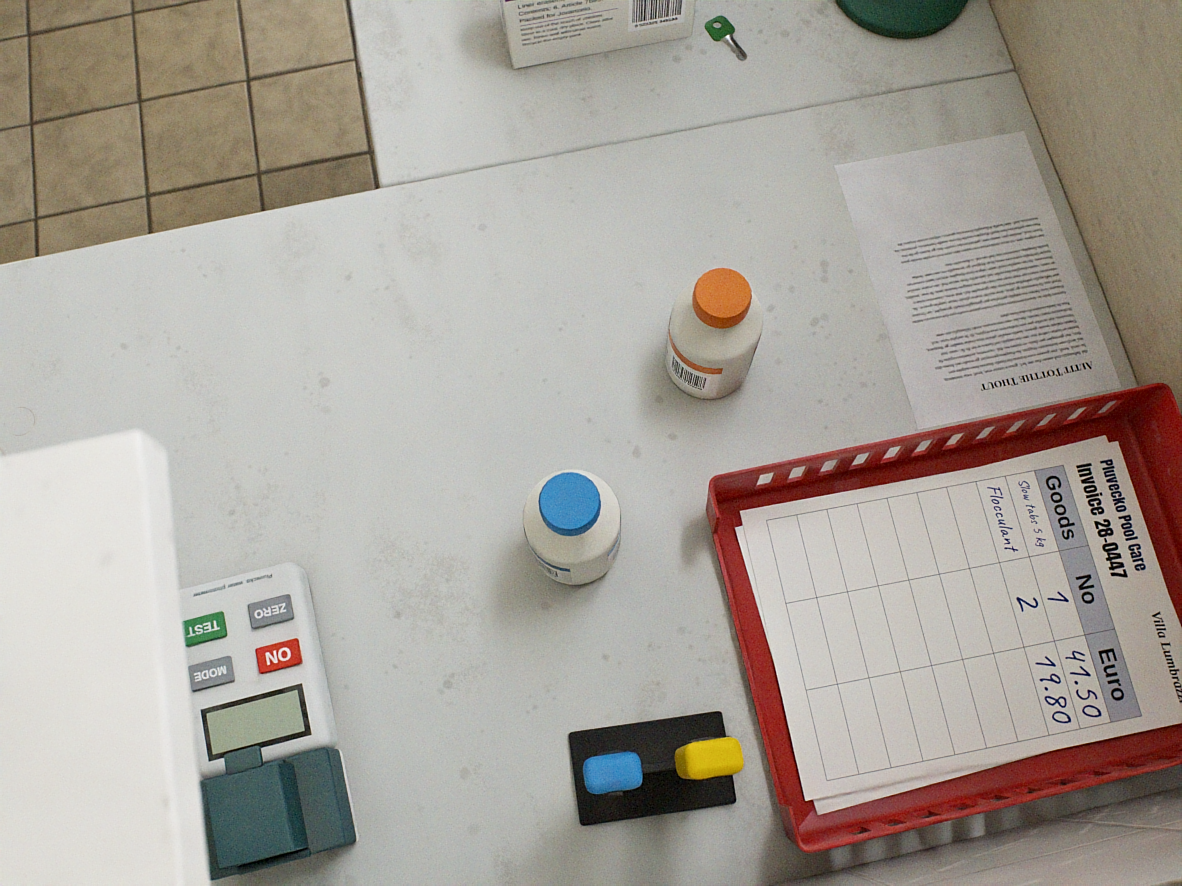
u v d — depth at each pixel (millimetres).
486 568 792
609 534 708
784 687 757
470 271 864
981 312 849
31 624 283
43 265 871
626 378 835
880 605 773
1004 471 802
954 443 817
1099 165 823
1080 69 821
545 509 676
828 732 747
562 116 906
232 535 802
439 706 763
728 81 915
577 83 916
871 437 819
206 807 698
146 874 264
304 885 728
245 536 802
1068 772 739
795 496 802
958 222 872
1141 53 741
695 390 812
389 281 862
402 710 763
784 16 935
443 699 765
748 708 760
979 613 770
